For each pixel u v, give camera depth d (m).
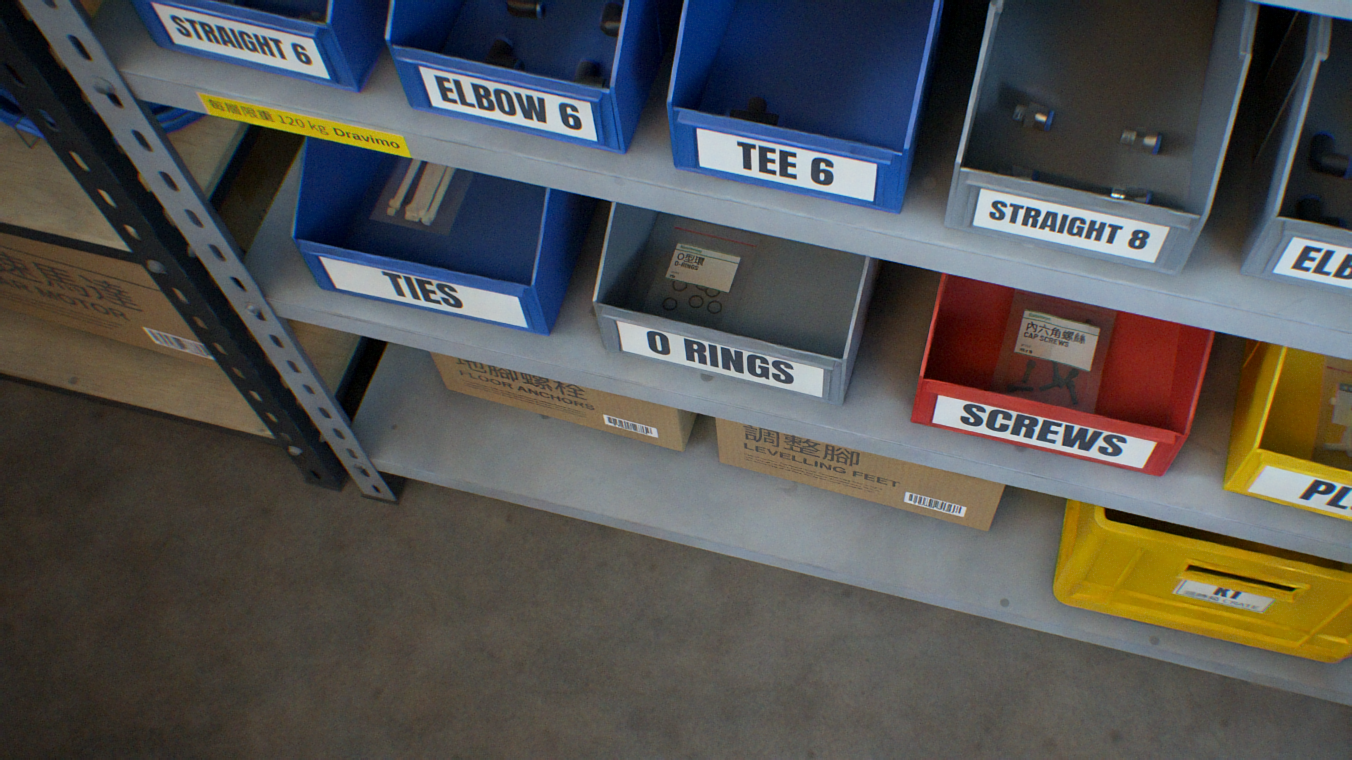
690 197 0.899
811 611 1.557
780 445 1.422
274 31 0.888
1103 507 1.246
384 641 1.542
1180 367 1.137
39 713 1.506
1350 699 1.404
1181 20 0.949
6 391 1.682
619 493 1.491
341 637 1.544
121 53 0.941
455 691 1.517
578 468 1.504
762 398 1.161
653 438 1.501
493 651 1.537
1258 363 1.108
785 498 1.489
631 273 1.196
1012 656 1.534
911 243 0.882
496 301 1.150
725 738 1.494
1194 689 1.517
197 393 1.545
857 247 0.901
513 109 0.888
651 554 1.588
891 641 1.542
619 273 1.156
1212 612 1.359
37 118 1.019
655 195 0.907
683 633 1.546
